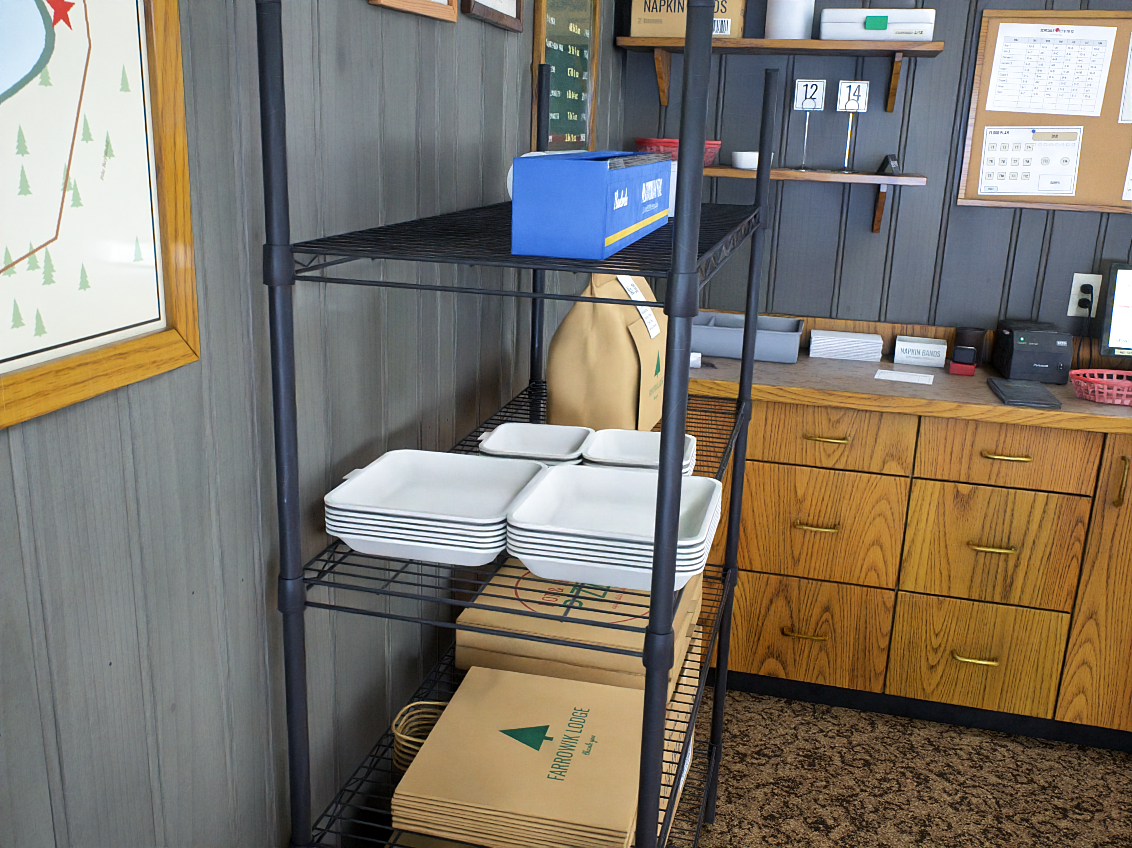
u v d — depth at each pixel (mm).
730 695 2881
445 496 1374
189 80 1004
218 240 1079
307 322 1284
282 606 1209
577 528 1175
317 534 1368
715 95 2933
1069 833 2355
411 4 1443
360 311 1427
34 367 820
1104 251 2789
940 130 2813
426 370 1690
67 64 831
